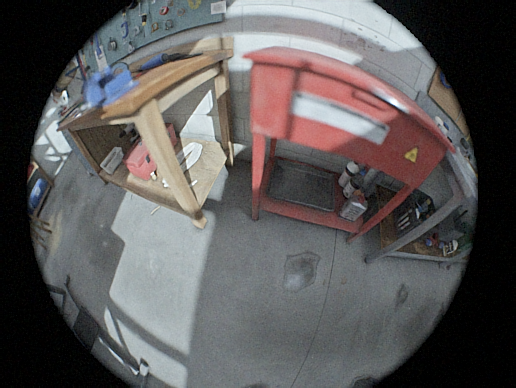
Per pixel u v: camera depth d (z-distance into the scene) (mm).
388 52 317
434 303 464
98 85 205
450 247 505
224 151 1165
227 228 1039
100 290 662
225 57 595
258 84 368
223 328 686
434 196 793
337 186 1025
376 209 1110
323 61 301
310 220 891
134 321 608
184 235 1002
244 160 1362
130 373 297
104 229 964
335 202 956
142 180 1025
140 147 935
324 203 947
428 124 203
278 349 604
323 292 800
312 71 292
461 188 184
